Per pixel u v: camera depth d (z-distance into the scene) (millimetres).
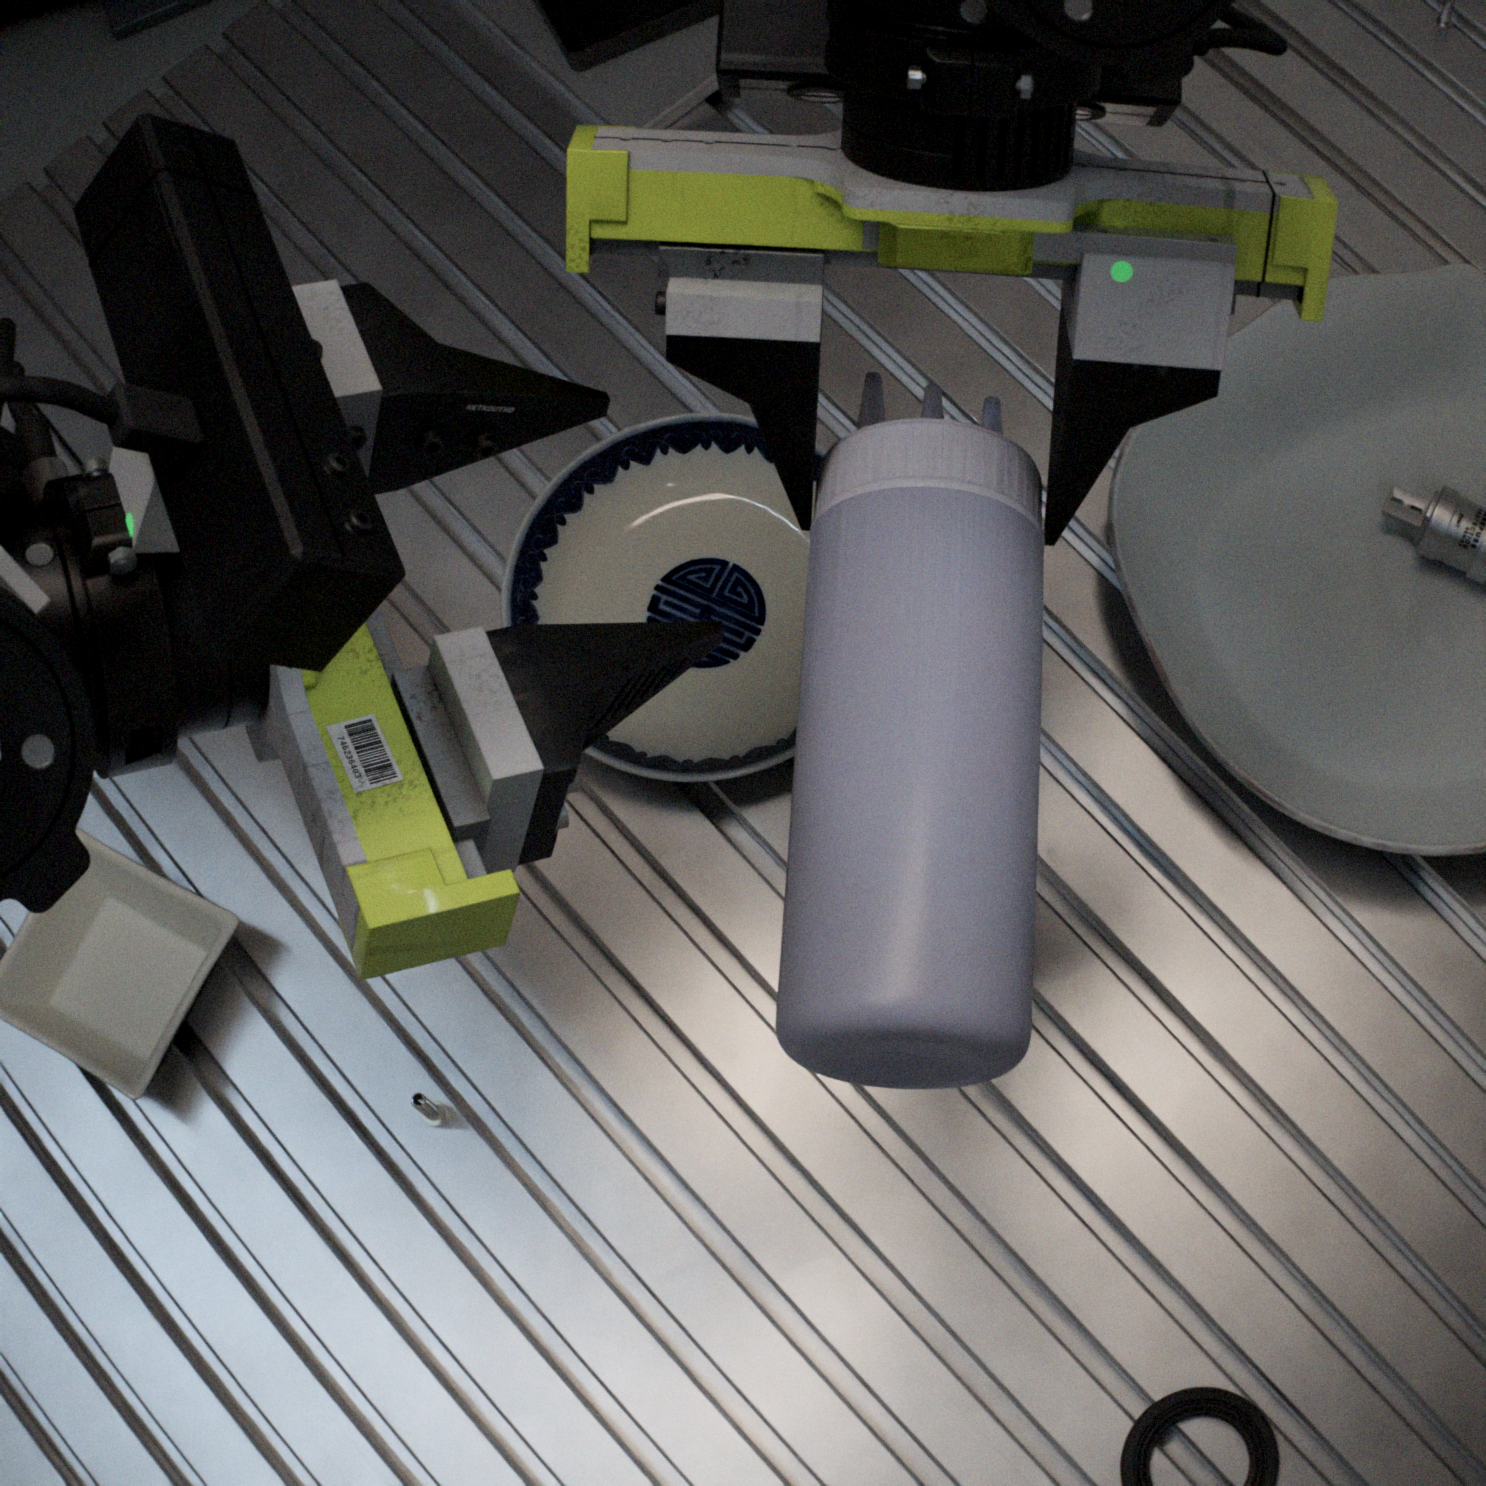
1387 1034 806
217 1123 833
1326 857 830
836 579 558
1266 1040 810
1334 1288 777
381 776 463
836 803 532
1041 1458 778
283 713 470
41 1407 801
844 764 534
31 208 982
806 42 579
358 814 457
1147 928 828
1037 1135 807
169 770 882
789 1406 781
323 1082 847
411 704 474
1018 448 573
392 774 464
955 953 511
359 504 407
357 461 416
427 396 517
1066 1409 772
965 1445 771
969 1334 784
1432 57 946
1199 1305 780
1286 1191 791
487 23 985
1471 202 919
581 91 960
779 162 530
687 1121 819
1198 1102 805
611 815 861
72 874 400
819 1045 521
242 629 397
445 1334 800
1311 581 861
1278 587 861
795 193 534
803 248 545
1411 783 831
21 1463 794
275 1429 792
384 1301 817
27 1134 842
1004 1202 799
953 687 536
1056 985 824
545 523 873
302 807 472
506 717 465
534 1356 794
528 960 844
